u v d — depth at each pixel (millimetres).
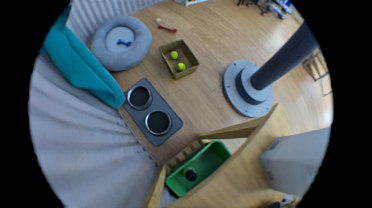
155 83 1051
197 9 1315
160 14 1259
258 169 177
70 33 240
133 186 363
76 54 303
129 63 957
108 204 189
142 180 479
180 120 991
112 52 1037
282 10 1268
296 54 415
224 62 1132
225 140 976
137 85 1037
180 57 1113
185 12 1284
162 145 947
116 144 543
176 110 1011
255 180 172
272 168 148
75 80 338
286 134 193
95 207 149
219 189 168
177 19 1242
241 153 183
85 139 321
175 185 693
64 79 336
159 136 957
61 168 143
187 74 1059
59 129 202
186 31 1199
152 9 1284
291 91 1128
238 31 1259
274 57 608
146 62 1093
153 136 954
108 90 545
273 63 629
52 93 235
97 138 401
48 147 127
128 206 262
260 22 1380
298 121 1049
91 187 189
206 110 1022
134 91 1014
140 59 1004
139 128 966
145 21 1221
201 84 1068
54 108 218
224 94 1060
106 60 909
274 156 143
